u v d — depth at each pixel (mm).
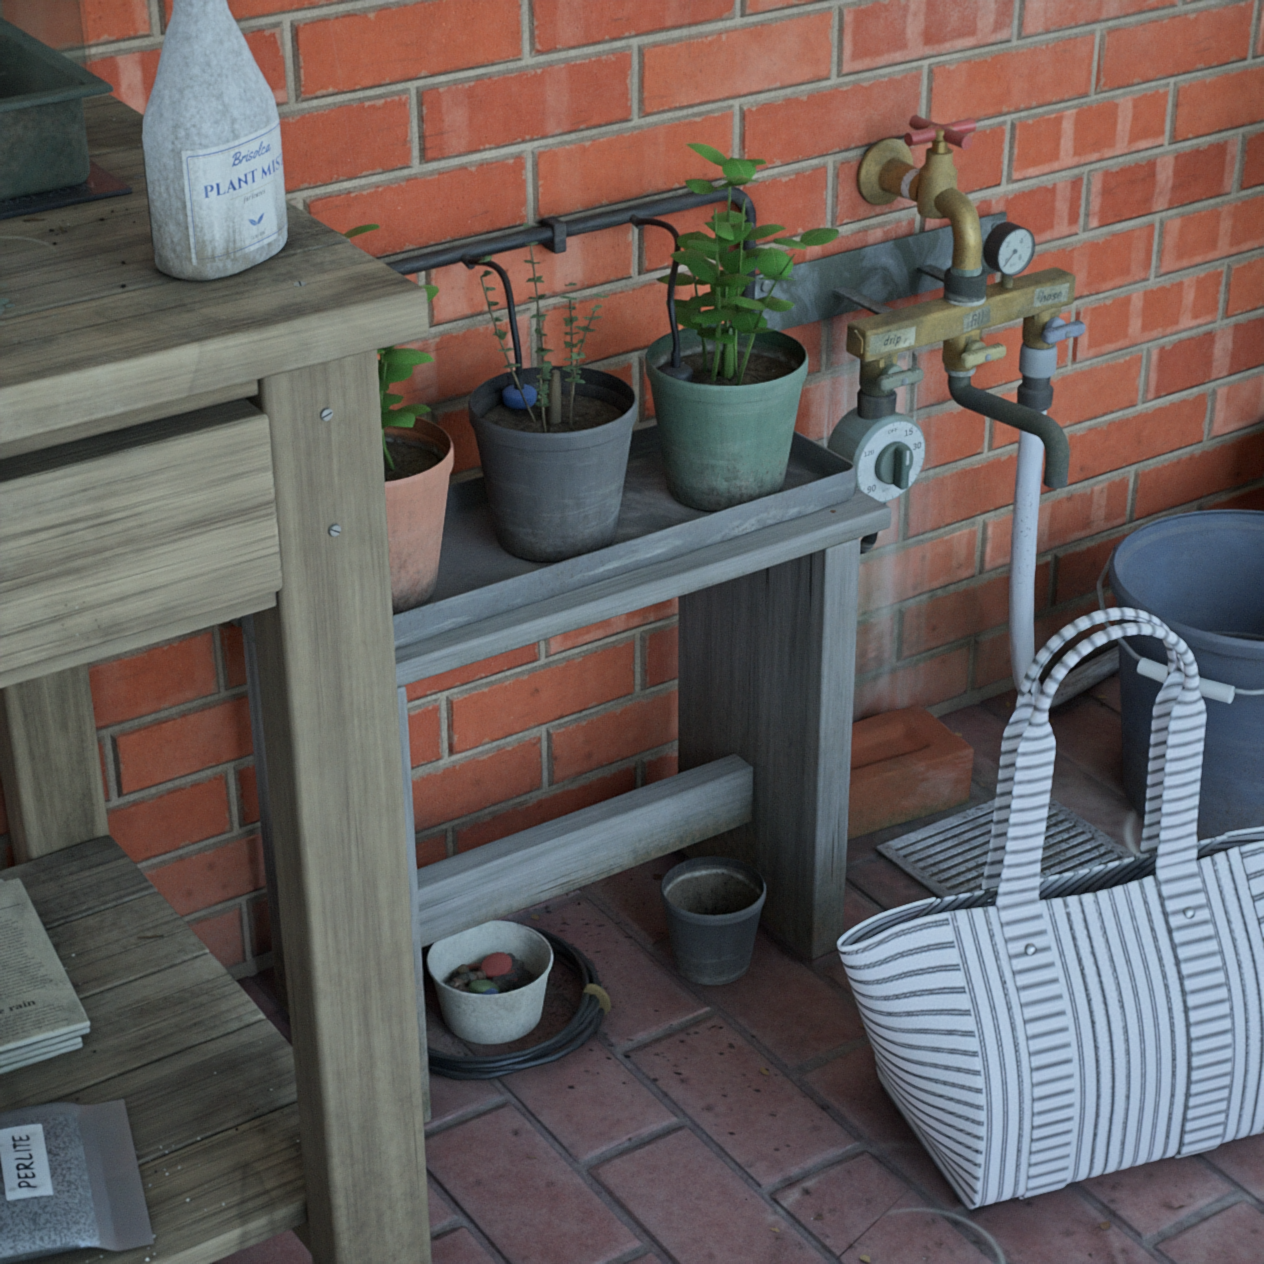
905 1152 2029
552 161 2060
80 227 1400
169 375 1250
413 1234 1643
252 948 2230
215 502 1309
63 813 1994
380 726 1450
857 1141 2043
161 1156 1684
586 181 2087
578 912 2324
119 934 1900
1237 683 2286
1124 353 2554
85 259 1356
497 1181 2001
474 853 2125
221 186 1303
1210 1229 1948
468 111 1994
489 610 1900
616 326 2167
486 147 2018
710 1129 2056
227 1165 1672
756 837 2276
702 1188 1992
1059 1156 1952
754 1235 1945
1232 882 1978
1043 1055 1913
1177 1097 1970
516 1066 2105
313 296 1306
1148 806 1960
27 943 1846
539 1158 2025
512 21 1983
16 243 1378
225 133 1294
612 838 2180
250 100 1306
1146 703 2371
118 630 1308
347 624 1407
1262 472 2757
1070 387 2525
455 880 2096
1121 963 1939
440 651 1866
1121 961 1939
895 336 2170
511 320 1968
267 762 1465
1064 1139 1944
